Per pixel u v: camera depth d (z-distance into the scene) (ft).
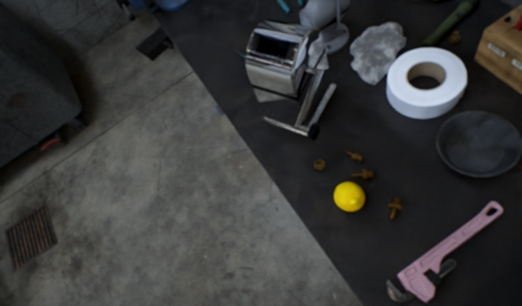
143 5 4.011
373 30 3.141
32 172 7.737
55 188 7.363
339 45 3.229
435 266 2.282
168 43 7.750
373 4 3.364
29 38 7.023
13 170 7.929
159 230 6.276
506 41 2.488
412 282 2.288
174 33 3.995
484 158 2.486
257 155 3.066
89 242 6.591
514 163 2.330
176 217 6.284
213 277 5.658
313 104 2.845
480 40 2.905
